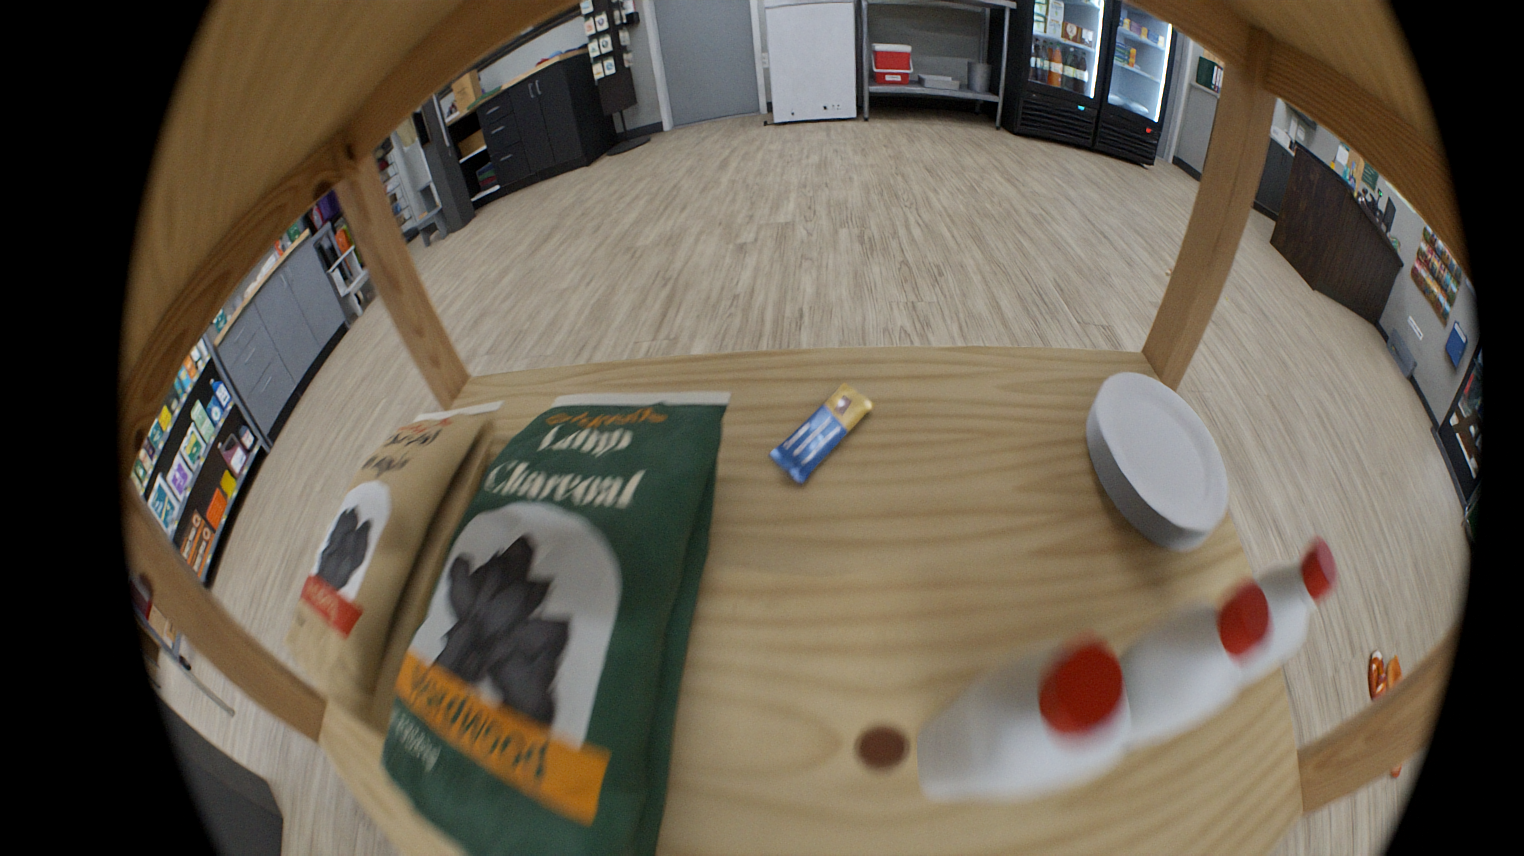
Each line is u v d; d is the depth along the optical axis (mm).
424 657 207
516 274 1584
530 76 2268
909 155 2022
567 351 1100
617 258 1471
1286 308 1061
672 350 1038
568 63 2326
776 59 2402
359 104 253
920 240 1324
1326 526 410
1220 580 292
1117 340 933
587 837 158
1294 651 311
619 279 1347
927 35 2624
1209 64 1786
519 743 182
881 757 278
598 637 236
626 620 248
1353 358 763
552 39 2571
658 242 1510
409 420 1003
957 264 1208
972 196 1598
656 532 295
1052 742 115
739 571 396
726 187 1851
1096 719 97
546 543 278
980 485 431
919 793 255
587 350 1088
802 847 238
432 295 1731
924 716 294
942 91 2443
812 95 2563
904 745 282
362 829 251
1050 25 1902
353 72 165
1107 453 380
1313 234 1132
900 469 456
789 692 319
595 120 2857
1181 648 131
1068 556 362
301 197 228
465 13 248
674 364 612
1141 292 1092
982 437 473
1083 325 981
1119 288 1106
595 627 241
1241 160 255
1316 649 276
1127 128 2137
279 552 625
